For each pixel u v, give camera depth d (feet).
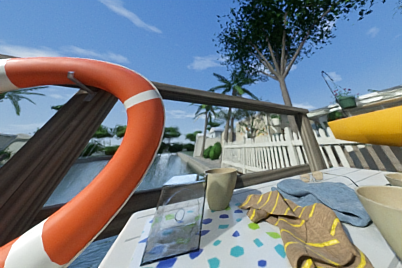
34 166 0.932
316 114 20.941
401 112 2.252
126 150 1.025
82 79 1.164
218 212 0.813
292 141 6.586
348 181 1.360
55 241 0.685
